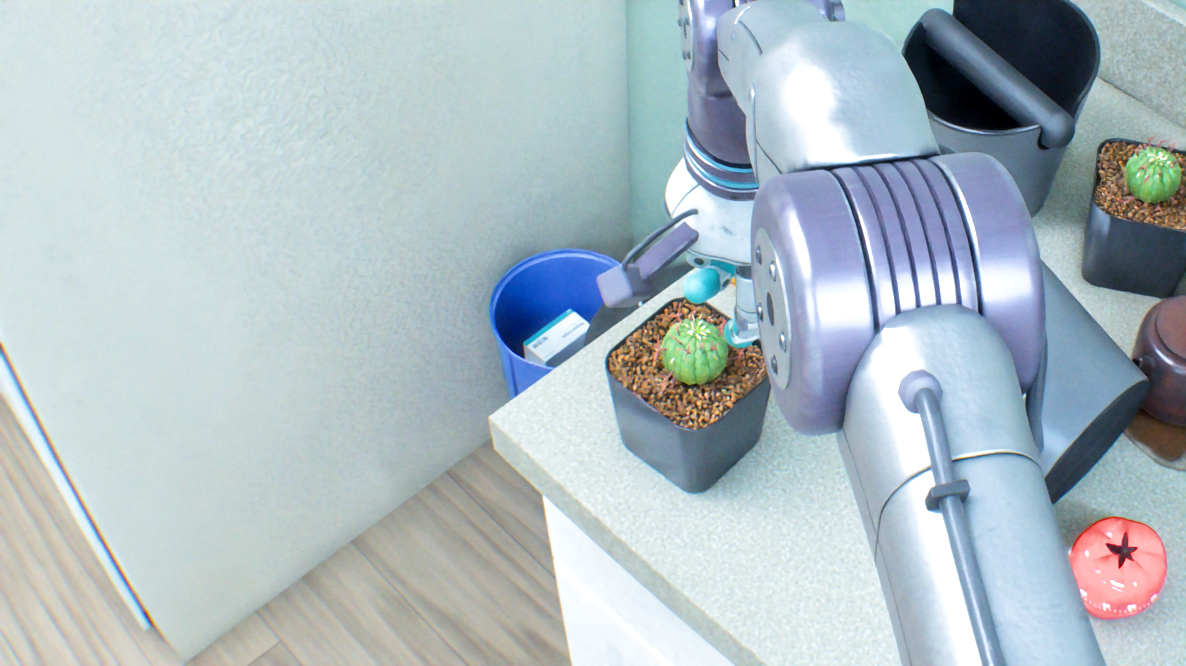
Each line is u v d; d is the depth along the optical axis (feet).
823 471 3.184
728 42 2.084
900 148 1.643
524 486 6.509
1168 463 3.290
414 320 5.783
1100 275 3.639
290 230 4.938
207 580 5.423
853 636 2.889
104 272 4.269
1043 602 1.344
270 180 4.738
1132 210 3.528
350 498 5.997
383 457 6.057
